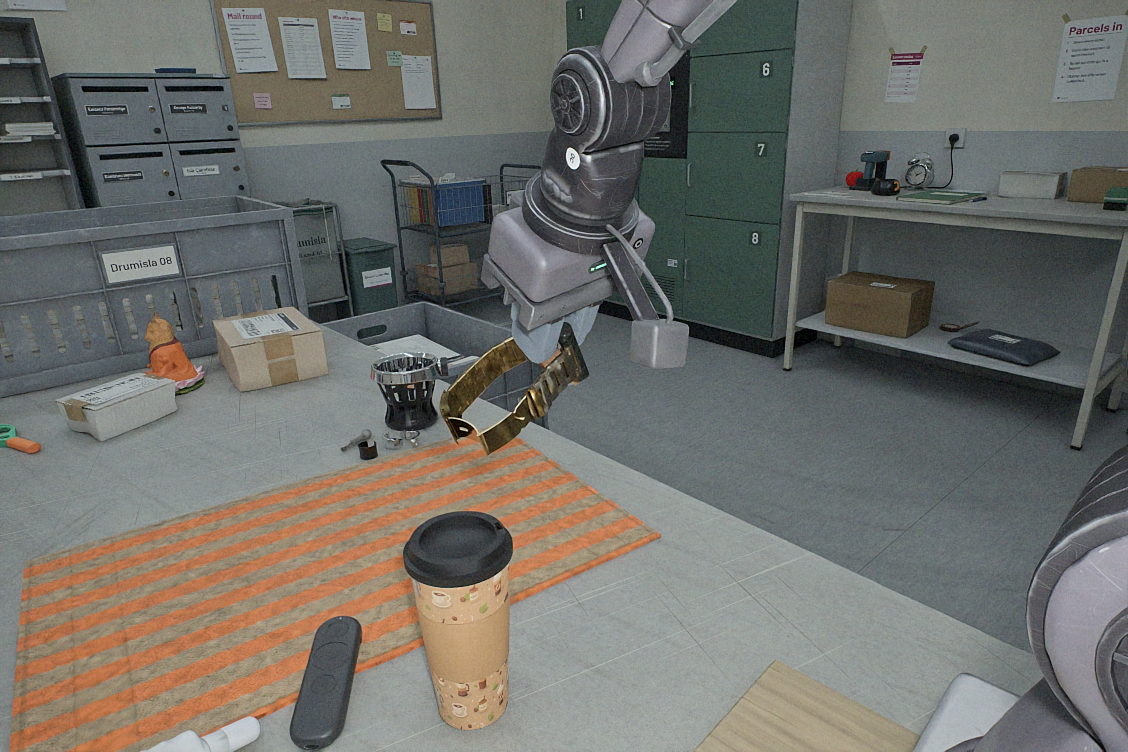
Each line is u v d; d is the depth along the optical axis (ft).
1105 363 9.060
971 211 8.698
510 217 1.356
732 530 2.663
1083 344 9.857
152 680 2.014
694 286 12.681
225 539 2.681
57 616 2.289
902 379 10.936
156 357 4.084
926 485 7.918
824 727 1.747
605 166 1.234
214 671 2.039
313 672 1.961
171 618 2.263
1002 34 9.637
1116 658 0.559
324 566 2.501
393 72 13.698
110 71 10.789
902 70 10.691
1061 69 9.247
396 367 3.699
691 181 12.137
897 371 11.264
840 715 1.780
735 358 12.063
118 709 1.918
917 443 8.890
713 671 2.003
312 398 4.038
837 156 11.791
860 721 1.761
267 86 12.265
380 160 14.011
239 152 11.046
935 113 10.510
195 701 1.935
